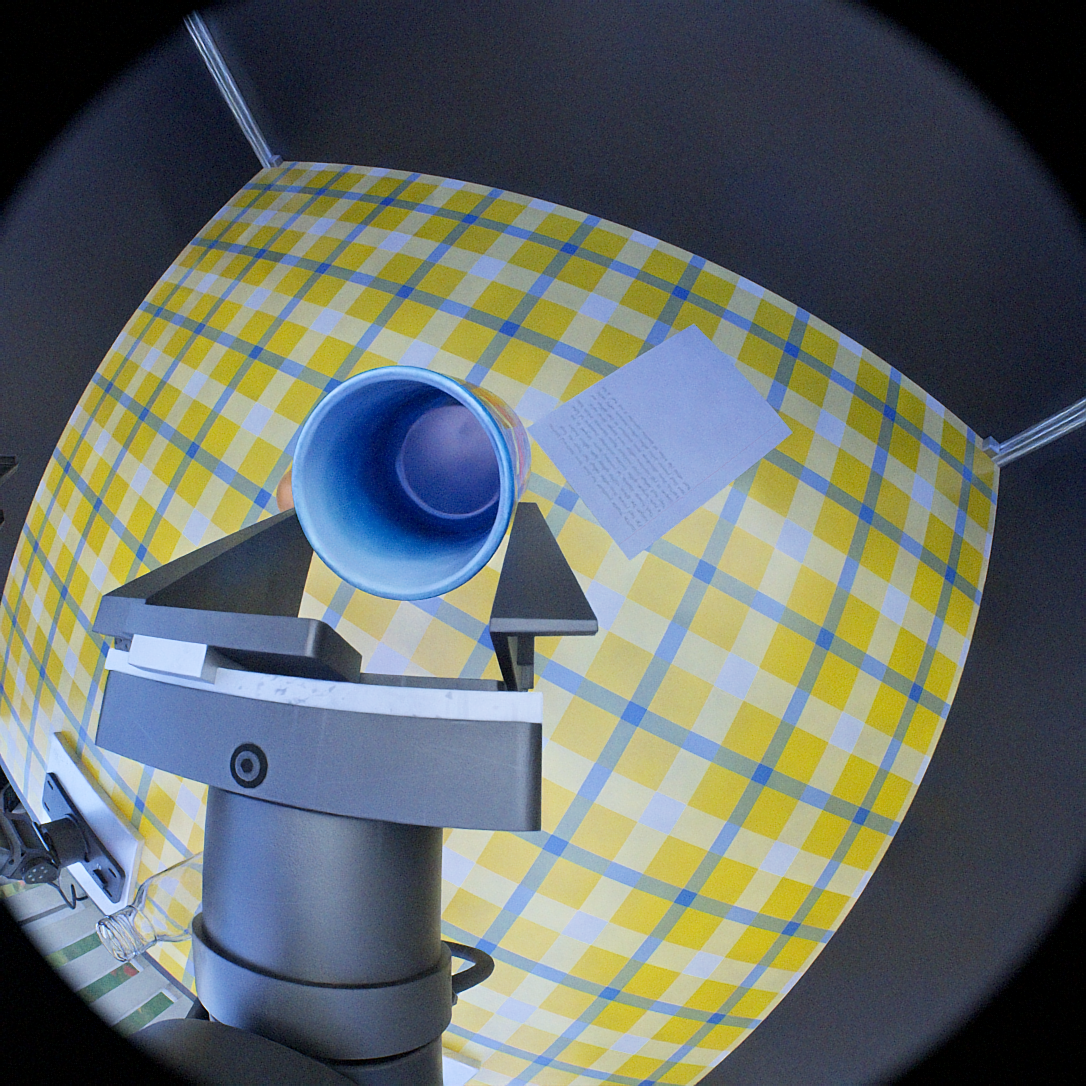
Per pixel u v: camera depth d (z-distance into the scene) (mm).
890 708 356
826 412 411
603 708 370
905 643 366
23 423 375
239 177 506
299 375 439
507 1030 307
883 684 360
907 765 343
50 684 385
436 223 473
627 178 391
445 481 245
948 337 330
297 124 439
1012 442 359
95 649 392
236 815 67
